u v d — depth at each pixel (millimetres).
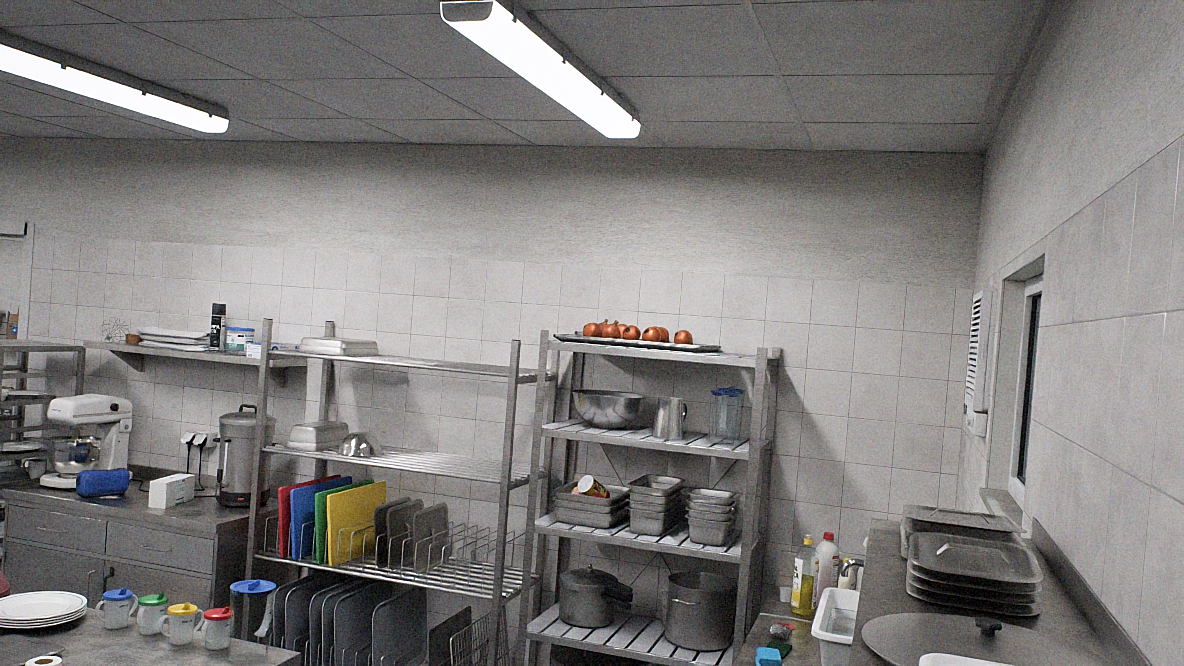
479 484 4219
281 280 4544
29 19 2734
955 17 2135
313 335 4487
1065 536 1388
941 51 2388
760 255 3839
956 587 1233
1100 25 1444
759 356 3397
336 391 4447
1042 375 1734
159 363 4764
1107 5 1401
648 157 3985
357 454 3968
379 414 4376
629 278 4009
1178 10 1004
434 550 4038
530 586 3977
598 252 4052
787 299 3805
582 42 2545
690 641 3572
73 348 4696
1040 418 1715
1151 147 1071
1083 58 1572
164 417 4753
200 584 3960
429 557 3765
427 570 3765
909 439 3660
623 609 4011
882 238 3694
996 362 2594
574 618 3745
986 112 2954
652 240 3978
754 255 3847
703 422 3909
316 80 3213
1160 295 984
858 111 3077
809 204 3780
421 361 4058
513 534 4136
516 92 3176
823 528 3758
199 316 4690
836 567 3373
